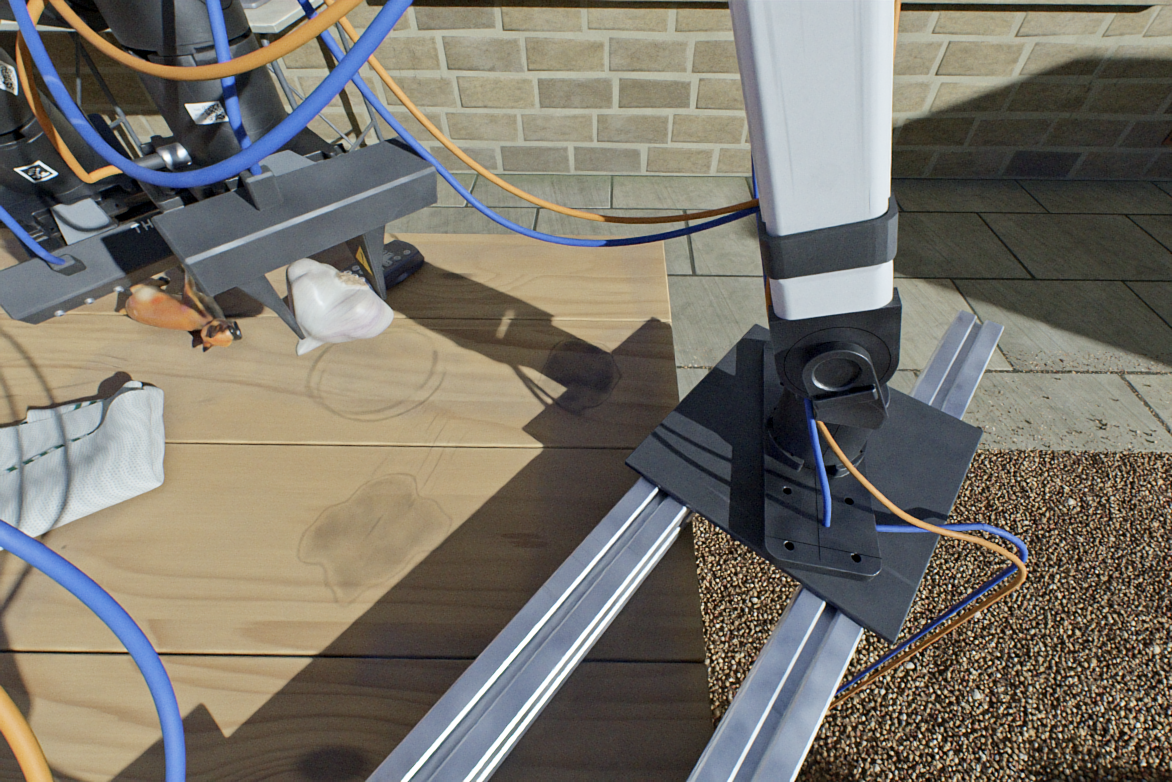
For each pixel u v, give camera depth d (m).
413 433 0.452
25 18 0.190
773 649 0.300
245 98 0.266
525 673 0.291
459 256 0.629
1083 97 2.111
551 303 0.571
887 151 0.215
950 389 0.440
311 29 0.153
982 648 1.050
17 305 0.328
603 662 0.332
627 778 0.292
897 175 2.362
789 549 0.332
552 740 0.304
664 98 2.134
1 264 0.614
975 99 2.120
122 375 0.496
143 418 0.425
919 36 1.963
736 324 1.697
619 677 0.326
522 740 0.304
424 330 0.540
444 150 2.304
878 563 0.317
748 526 0.344
